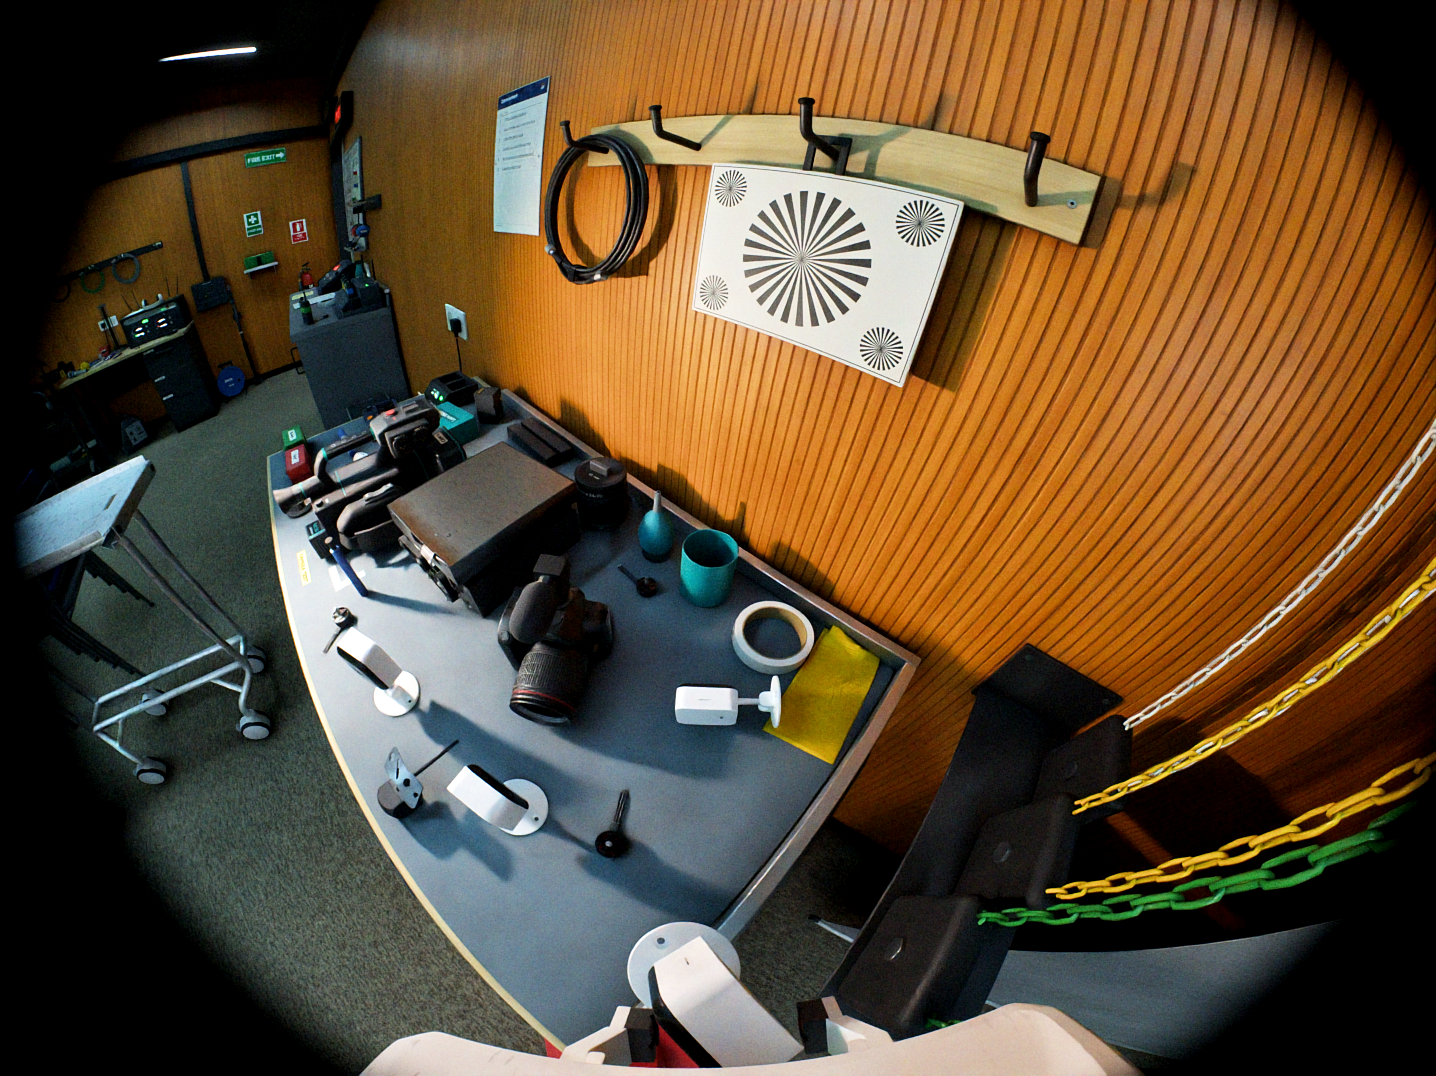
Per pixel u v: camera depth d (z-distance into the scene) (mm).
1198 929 338
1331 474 159
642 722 408
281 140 1433
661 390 593
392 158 927
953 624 470
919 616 497
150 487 1140
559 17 356
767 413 500
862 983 175
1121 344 251
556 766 347
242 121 1071
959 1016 161
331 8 670
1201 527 255
